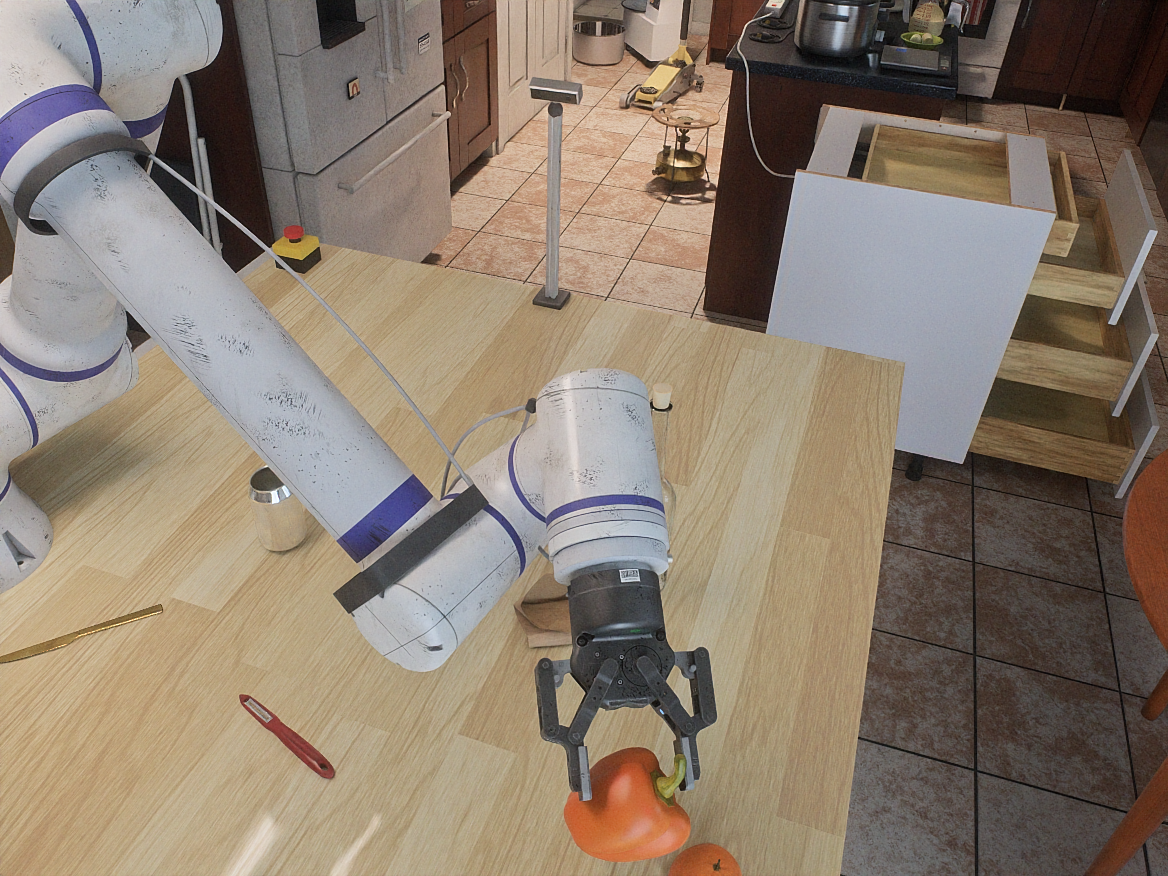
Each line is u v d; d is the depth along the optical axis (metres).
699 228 4.032
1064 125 5.220
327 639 1.197
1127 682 2.214
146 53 0.825
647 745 1.092
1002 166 2.624
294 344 0.781
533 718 1.116
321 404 0.763
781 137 3.030
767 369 1.715
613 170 4.492
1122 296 2.241
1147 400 2.491
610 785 0.702
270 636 1.198
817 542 1.366
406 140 3.197
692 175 4.274
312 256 1.944
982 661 2.249
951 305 2.392
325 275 1.930
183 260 0.744
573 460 0.762
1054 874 1.839
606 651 0.732
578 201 4.203
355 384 1.634
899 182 2.514
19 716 1.092
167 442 1.493
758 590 1.289
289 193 2.771
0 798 1.011
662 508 0.773
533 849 0.989
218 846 0.979
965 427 2.583
